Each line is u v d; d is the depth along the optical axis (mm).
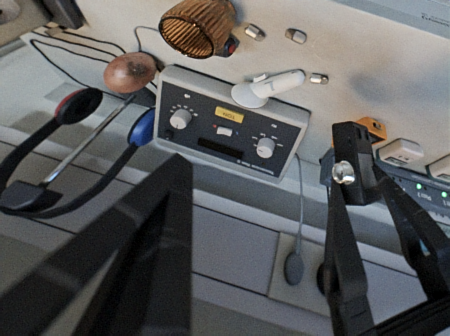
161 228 56
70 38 405
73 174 408
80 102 443
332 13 237
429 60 252
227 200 435
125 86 327
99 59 433
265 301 349
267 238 407
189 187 72
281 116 355
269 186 517
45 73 588
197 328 344
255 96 318
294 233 422
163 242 53
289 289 360
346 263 139
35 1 294
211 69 369
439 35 229
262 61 323
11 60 592
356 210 524
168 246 53
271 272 375
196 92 352
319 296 362
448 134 344
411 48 246
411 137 375
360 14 230
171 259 50
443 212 420
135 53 353
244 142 383
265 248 396
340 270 135
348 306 127
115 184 412
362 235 489
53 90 548
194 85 353
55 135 489
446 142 361
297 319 343
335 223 161
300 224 417
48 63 509
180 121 355
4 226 341
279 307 348
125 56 340
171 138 394
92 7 325
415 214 174
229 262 371
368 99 329
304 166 559
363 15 230
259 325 361
